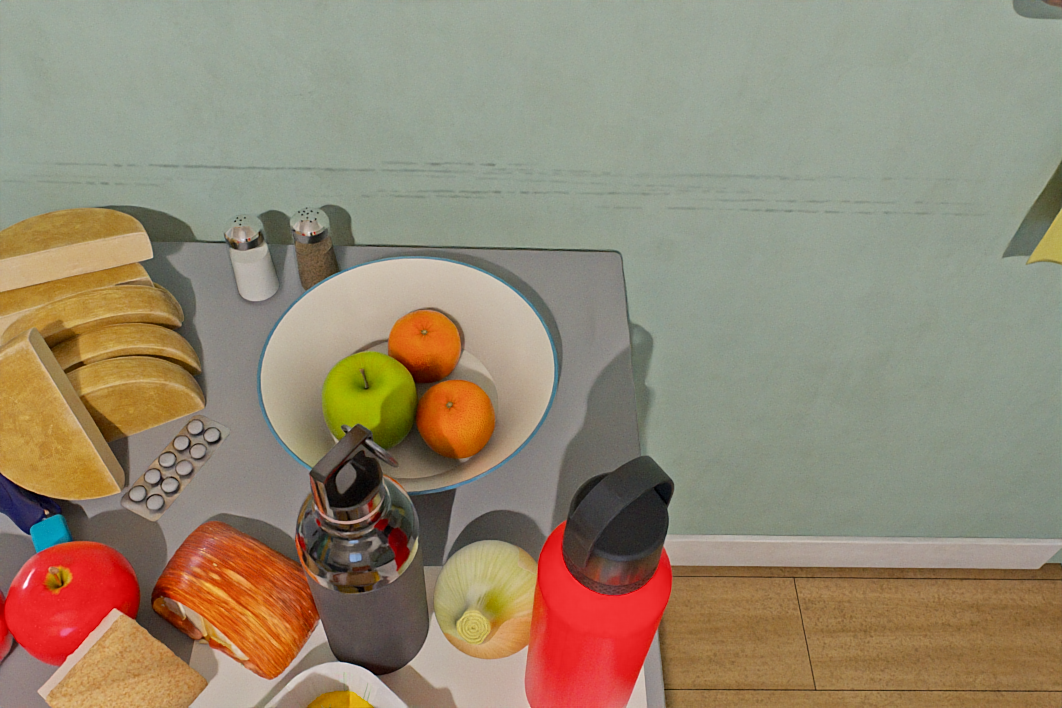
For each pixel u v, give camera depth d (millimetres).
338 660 647
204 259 884
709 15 747
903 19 751
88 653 579
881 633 1461
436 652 661
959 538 1468
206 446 758
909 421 1211
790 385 1146
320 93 802
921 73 792
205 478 741
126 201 897
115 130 831
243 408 783
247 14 742
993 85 802
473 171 872
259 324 839
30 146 844
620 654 506
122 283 788
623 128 835
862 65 785
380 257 896
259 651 630
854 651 1441
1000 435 1240
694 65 784
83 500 725
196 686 618
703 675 1408
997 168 876
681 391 1153
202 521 718
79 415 691
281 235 935
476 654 627
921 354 1099
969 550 1482
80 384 708
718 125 833
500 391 793
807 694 1397
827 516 1413
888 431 1229
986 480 1333
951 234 943
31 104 808
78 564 611
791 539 1454
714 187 891
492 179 880
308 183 882
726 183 887
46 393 670
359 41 762
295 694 605
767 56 777
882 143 851
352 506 493
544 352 763
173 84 793
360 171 871
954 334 1070
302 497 734
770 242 950
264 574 644
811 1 738
